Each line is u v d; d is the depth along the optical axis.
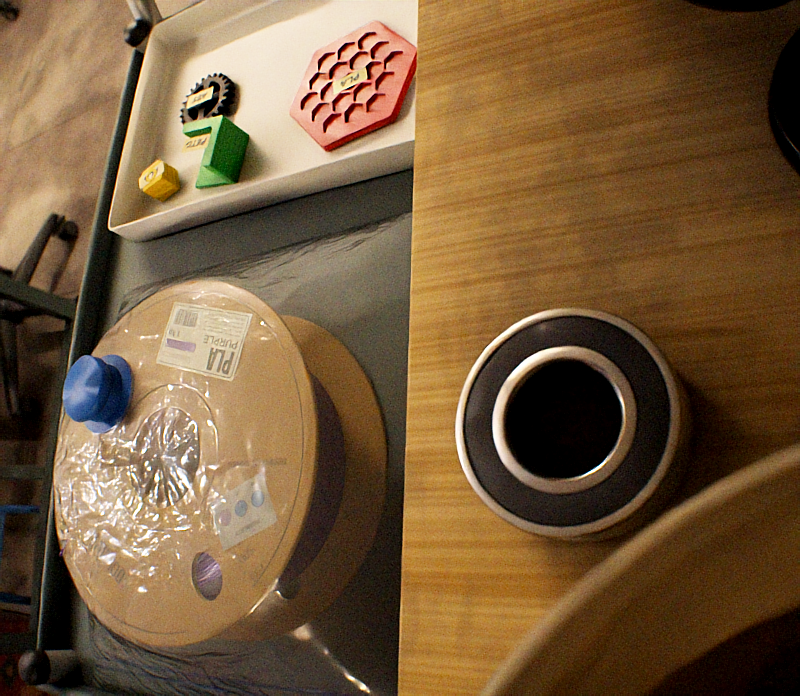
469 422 0.199
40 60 2.454
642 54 0.230
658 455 0.171
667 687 0.143
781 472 0.085
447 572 0.216
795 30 0.205
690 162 0.212
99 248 0.554
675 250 0.208
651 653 0.133
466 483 0.221
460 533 0.217
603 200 0.224
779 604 0.141
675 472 0.175
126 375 0.403
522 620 0.200
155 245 0.535
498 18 0.265
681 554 0.098
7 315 1.825
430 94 0.271
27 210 2.159
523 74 0.252
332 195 0.458
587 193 0.227
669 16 0.229
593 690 0.125
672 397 0.173
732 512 0.093
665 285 0.207
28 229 2.121
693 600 0.128
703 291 0.200
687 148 0.214
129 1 0.591
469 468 0.195
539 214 0.234
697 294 0.201
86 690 0.438
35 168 2.213
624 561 0.091
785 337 0.185
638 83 0.228
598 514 0.174
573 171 0.232
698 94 0.216
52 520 0.487
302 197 0.471
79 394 0.394
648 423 0.175
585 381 0.208
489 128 0.253
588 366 0.187
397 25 0.470
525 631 0.199
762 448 0.181
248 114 0.519
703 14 0.222
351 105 0.460
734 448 0.185
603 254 0.219
